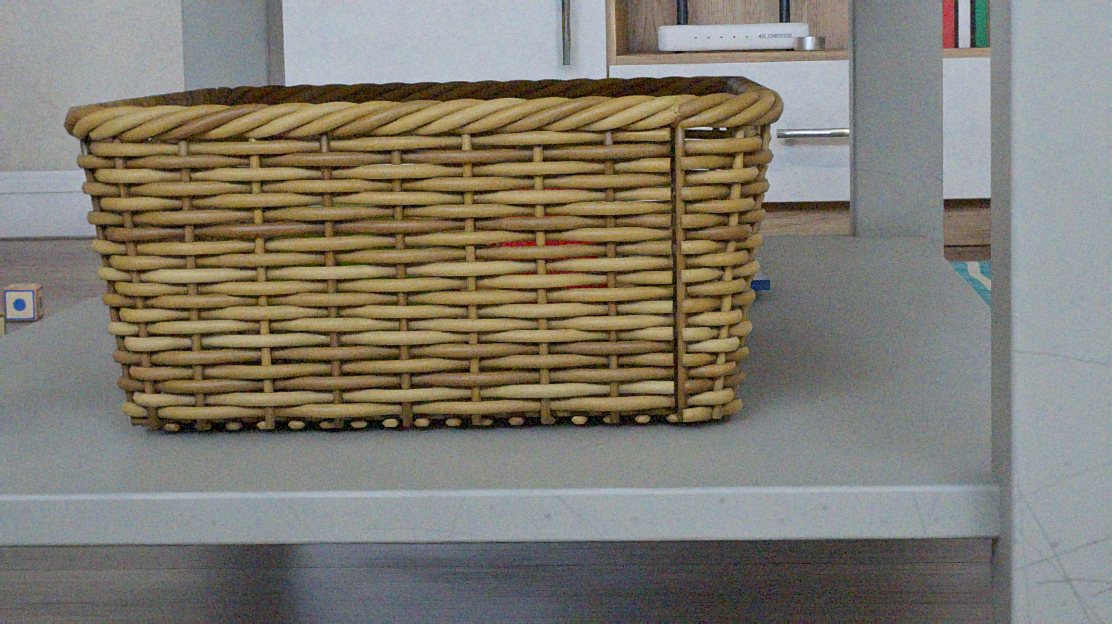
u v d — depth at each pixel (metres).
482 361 0.811
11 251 3.245
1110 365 0.669
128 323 0.816
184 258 0.805
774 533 0.710
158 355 0.813
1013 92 0.663
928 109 1.520
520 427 0.825
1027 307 0.668
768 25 3.099
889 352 0.992
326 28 2.969
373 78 2.972
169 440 0.815
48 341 1.092
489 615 1.159
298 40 2.973
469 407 0.810
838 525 0.709
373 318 0.807
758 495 0.709
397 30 2.964
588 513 0.713
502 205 0.796
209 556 1.305
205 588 1.230
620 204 0.793
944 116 2.933
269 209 0.801
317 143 0.795
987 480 0.711
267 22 1.542
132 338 0.812
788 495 0.709
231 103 1.079
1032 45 0.660
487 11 2.954
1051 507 0.674
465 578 1.239
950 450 0.762
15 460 0.782
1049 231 0.666
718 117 0.785
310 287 0.805
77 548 1.334
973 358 0.969
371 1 2.962
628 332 0.807
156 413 0.819
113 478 0.746
